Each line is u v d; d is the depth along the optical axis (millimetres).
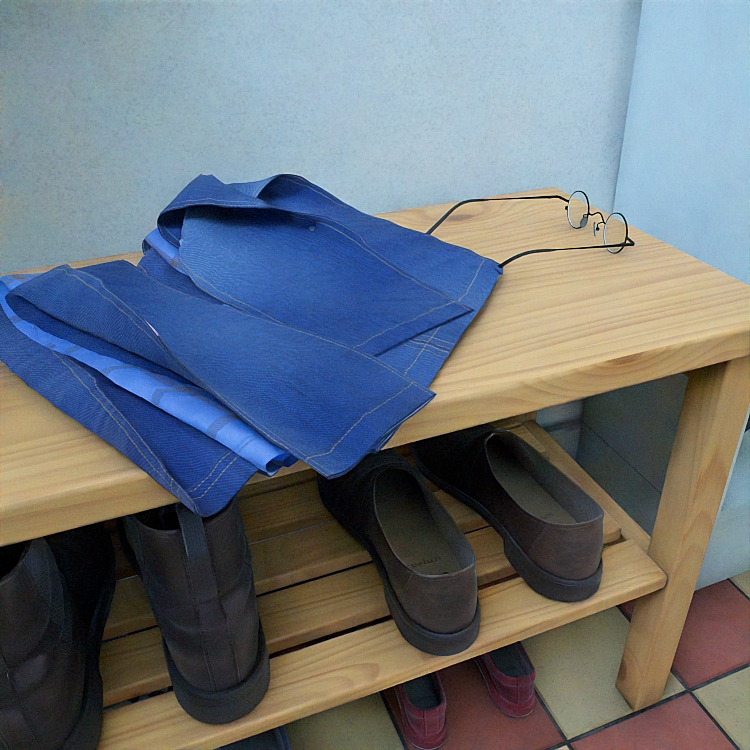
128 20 575
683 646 812
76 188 622
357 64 657
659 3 682
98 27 570
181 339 451
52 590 477
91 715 509
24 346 472
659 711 745
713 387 544
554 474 675
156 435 395
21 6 545
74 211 631
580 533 587
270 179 625
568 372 456
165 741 522
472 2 667
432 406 428
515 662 781
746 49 603
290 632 602
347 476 704
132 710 544
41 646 452
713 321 502
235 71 623
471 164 748
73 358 466
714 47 633
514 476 740
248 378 412
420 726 704
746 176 631
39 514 368
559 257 604
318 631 609
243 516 723
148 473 368
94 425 396
